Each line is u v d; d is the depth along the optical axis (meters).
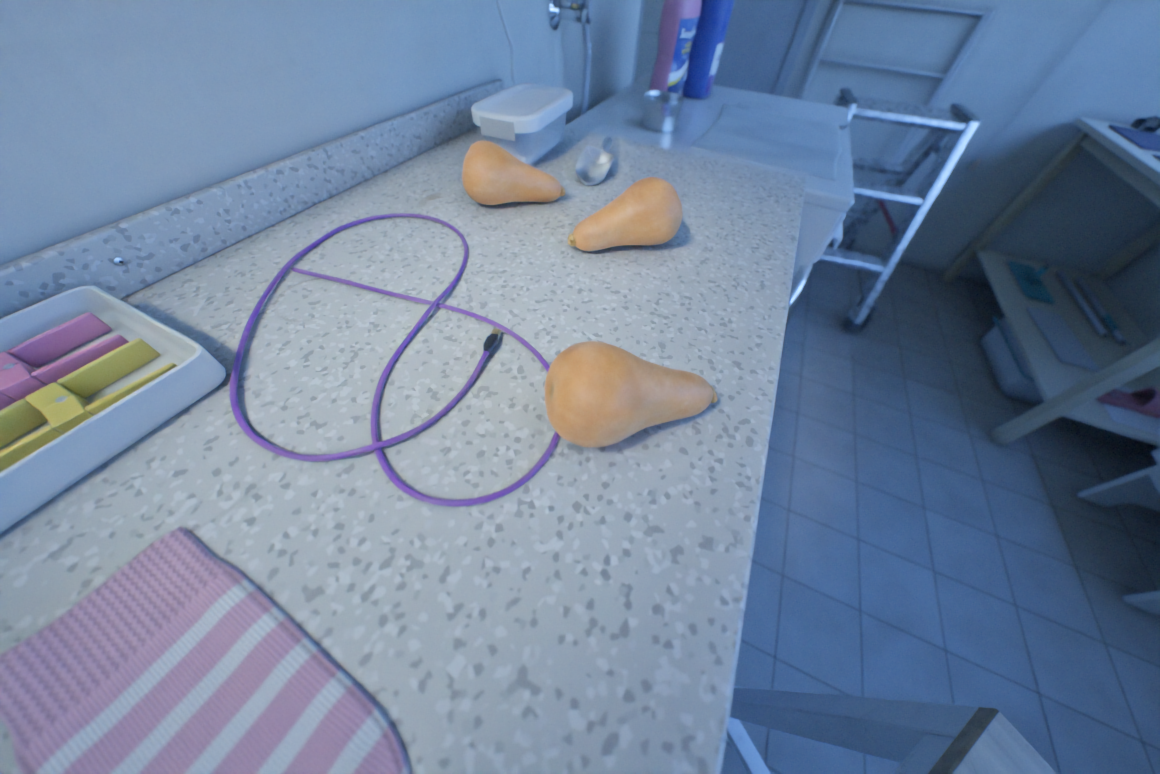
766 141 0.735
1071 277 1.690
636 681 0.170
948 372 1.536
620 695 0.167
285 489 0.218
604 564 0.201
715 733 0.160
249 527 0.204
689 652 0.178
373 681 0.166
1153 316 1.504
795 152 0.705
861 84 1.657
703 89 0.892
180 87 0.310
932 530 1.107
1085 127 1.397
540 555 0.202
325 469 0.227
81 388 0.242
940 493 1.185
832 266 2.008
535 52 0.711
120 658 0.163
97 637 0.167
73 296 0.278
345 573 0.192
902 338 1.658
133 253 0.311
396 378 0.275
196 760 0.145
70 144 0.271
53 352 0.264
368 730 0.152
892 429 1.336
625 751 0.155
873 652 0.907
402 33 0.464
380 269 0.359
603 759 0.154
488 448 0.242
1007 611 0.979
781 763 0.776
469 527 0.210
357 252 0.375
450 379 0.277
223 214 0.356
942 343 1.650
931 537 1.094
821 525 1.100
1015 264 1.712
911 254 2.029
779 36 1.601
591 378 0.199
